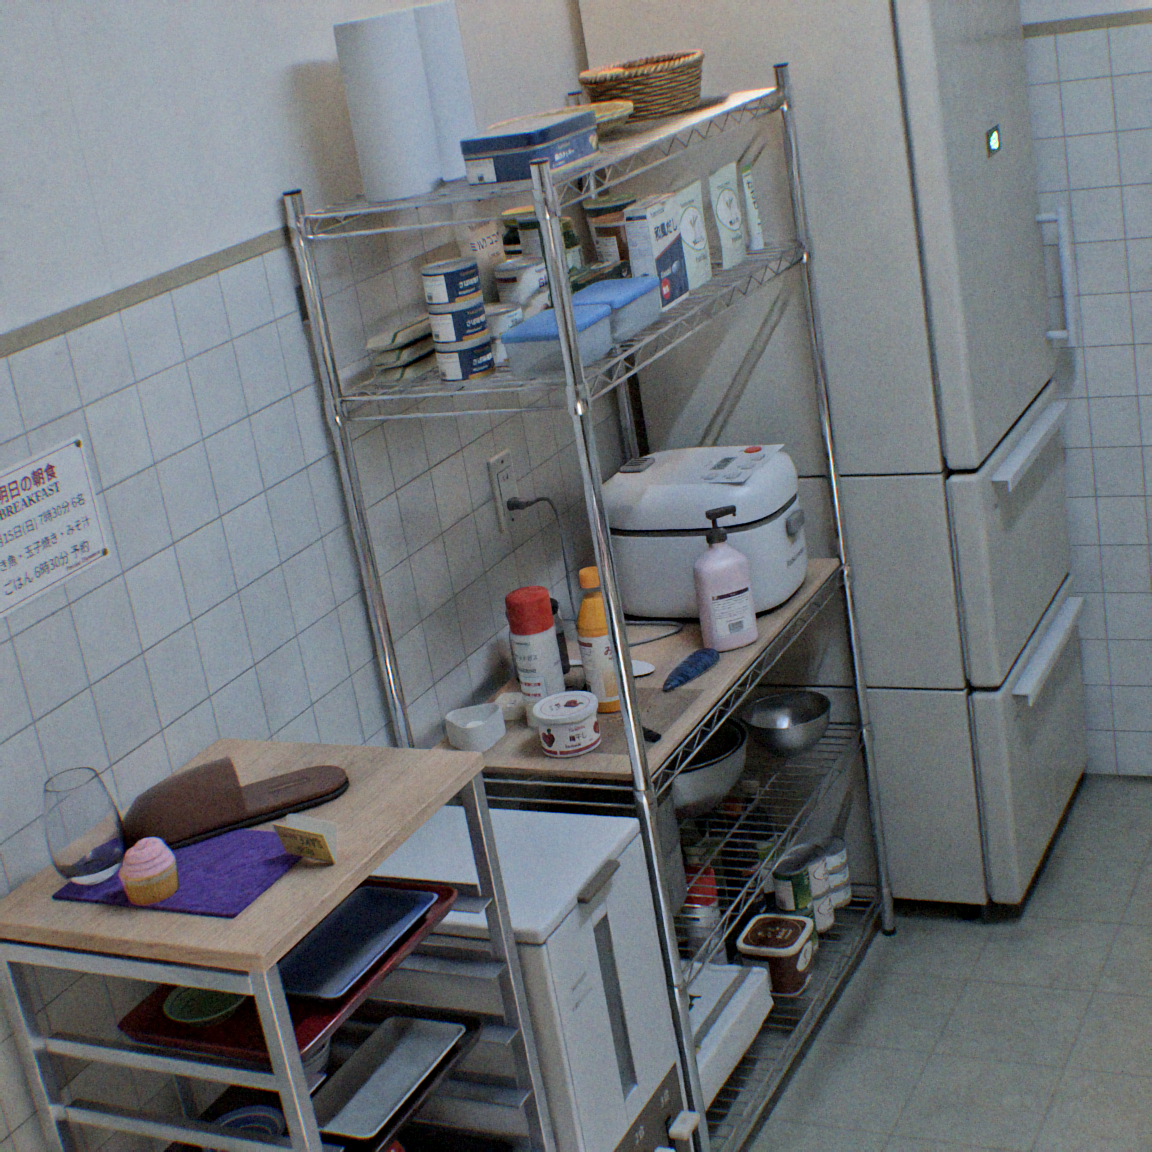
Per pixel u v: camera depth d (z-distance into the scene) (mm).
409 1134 2424
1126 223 3571
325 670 2630
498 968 2277
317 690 2613
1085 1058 3066
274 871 2006
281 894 1962
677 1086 2678
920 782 3448
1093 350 3686
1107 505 3782
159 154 2315
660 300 2757
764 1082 2995
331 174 2640
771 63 3103
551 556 3211
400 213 2796
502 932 2273
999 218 3315
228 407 2439
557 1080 2395
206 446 2400
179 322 2352
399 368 2609
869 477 3286
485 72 3014
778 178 3168
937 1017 3256
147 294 2293
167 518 2333
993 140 3279
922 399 3190
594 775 2656
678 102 2941
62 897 2038
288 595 2554
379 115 2482
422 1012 2341
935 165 3040
